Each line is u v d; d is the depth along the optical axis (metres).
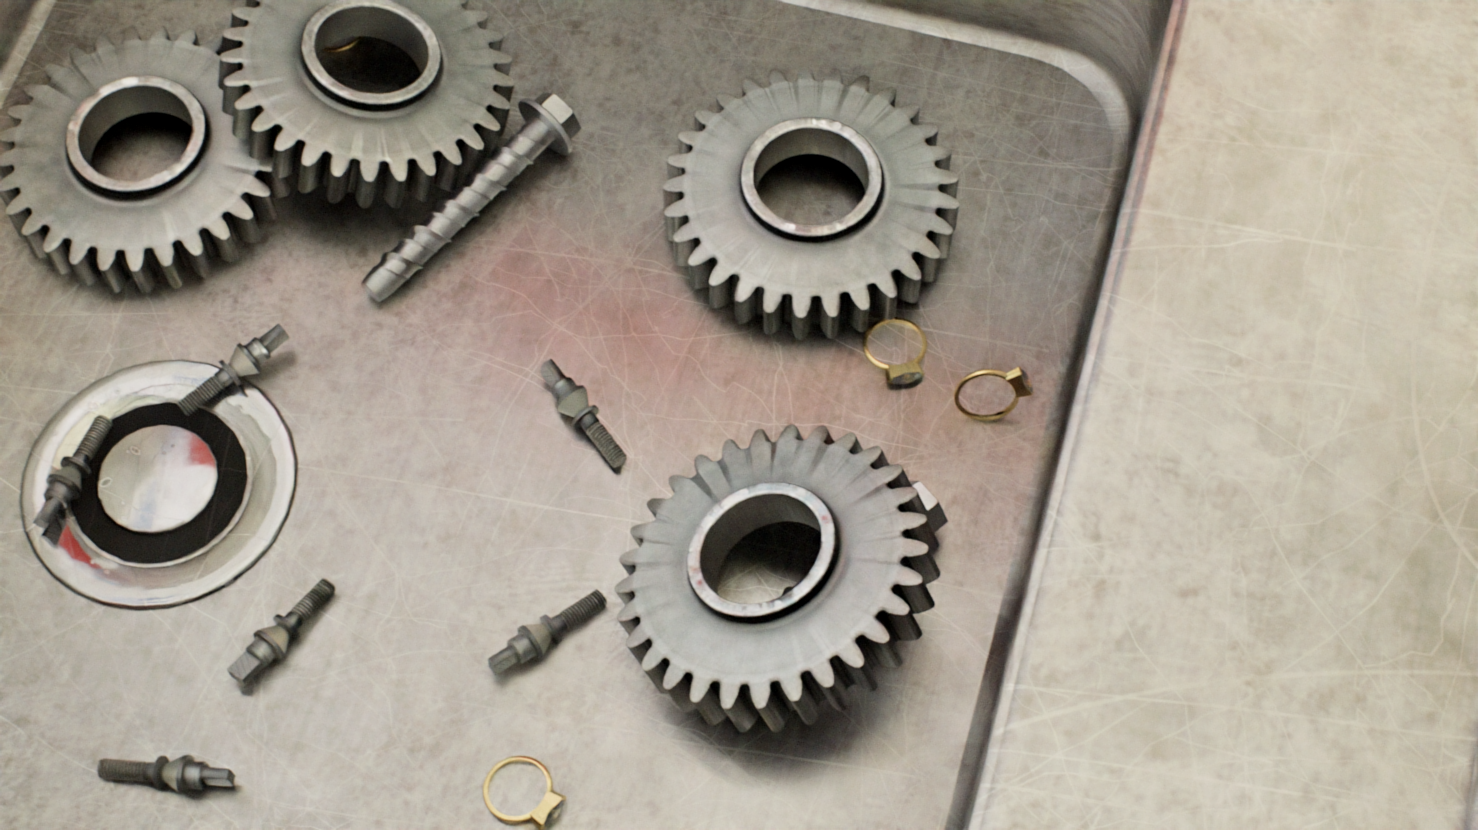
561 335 0.725
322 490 0.701
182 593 0.685
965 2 0.766
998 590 0.684
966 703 0.668
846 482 0.661
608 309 0.729
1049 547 0.455
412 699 0.670
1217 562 0.453
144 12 0.784
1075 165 0.751
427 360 0.721
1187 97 0.503
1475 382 0.470
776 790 0.656
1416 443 0.464
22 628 0.682
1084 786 0.432
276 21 0.739
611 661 0.675
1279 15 0.512
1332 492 0.459
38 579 0.689
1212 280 0.482
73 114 0.736
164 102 0.748
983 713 0.665
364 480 0.703
